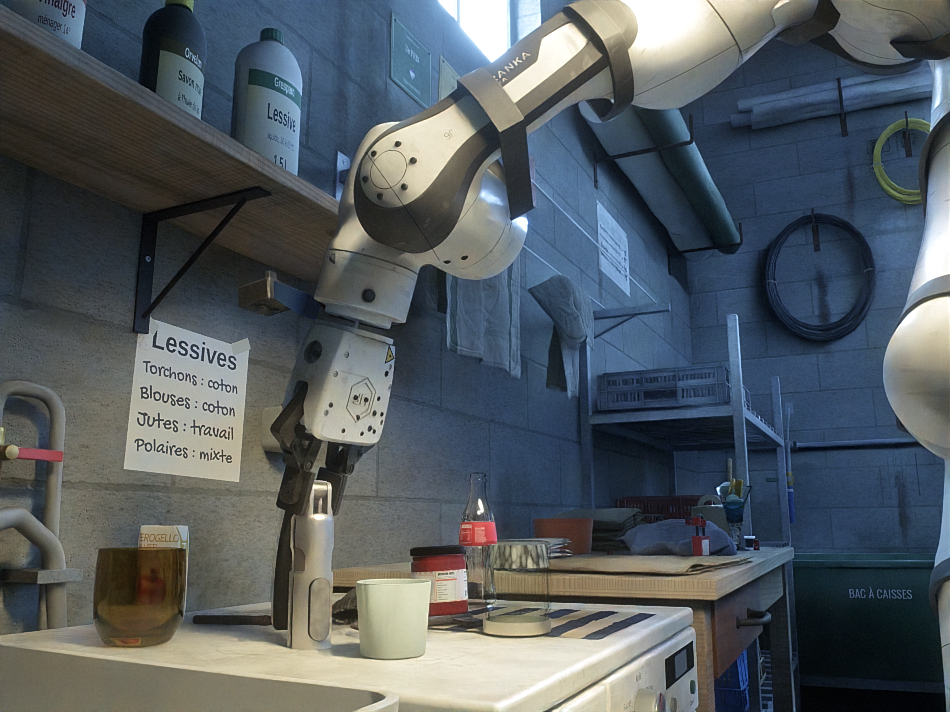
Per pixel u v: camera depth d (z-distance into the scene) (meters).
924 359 0.454
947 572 0.503
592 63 0.587
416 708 0.514
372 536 1.485
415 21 1.827
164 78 0.916
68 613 0.909
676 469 3.858
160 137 0.849
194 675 0.549
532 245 2.373
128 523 0.998
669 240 4.204
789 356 4.251
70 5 0.817
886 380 0.482
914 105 4.190
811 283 4.266
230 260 1.210
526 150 0.621
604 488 2.793
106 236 1.007
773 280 4.311
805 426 4.154
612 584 1.135
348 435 0.731
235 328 1.207
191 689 0.547
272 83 1.072
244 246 1.194
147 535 0.842
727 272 4.475
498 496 1.999
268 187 0.982
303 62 1.422
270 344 1.276
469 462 1.872
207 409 1.138
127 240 1.037
